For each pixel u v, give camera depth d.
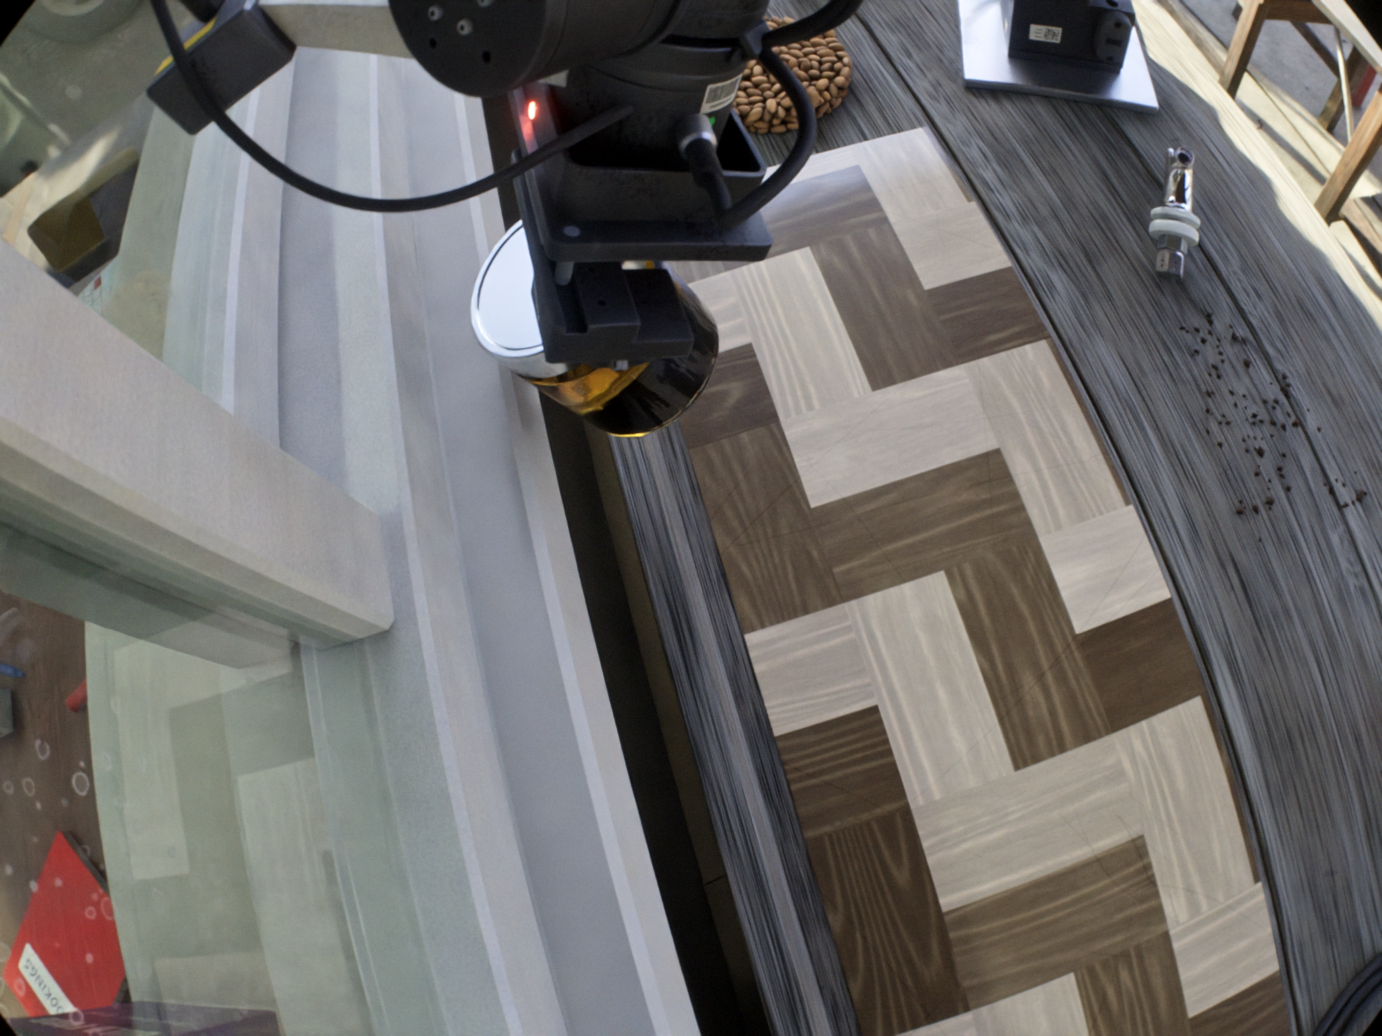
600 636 0.489
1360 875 0.338
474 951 0.228
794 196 0.542
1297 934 0.337
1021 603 0.430
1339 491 0.412
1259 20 1.151
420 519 0.288
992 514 0.448
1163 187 0.462
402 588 0.271
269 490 0.210
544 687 0.295
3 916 0.582
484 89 0.165
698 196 0.234
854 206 0.531
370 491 0.286
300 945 0.235
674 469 0.491
